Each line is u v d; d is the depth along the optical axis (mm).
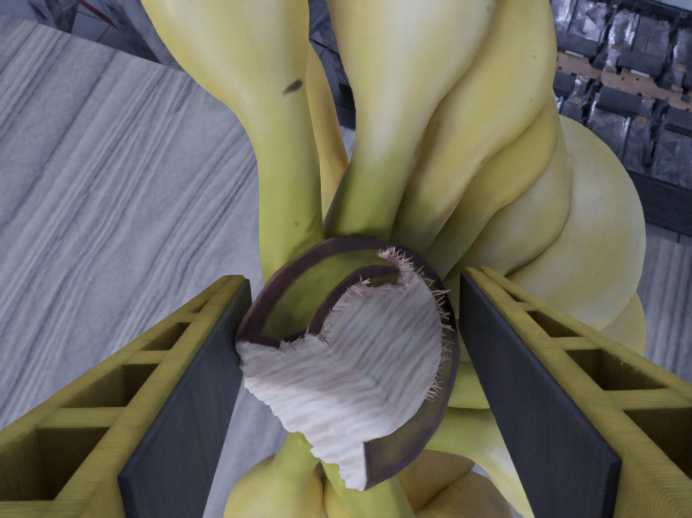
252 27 71
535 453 60
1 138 475
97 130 476
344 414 89
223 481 376
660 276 419
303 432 96
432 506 144
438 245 104
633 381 57
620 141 1214
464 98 99
